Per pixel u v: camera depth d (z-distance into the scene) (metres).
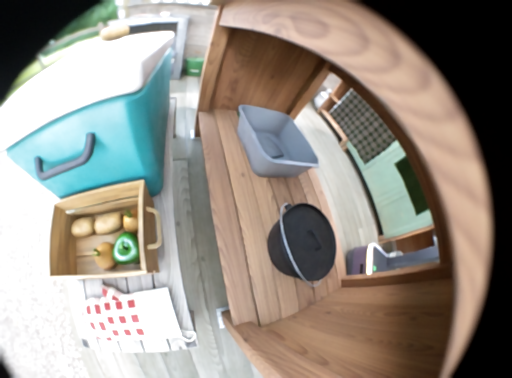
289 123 0.645
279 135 0.734
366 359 0.133
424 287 0.177
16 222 0.325
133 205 0.369
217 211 0.540
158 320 0.308
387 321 0.192
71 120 0.093
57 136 0.096
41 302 0.333
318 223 0.504
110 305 0.282
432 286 0.149
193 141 0.860
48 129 0.075
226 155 0.618
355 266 0.818
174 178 0.763
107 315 0.269
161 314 0.315
